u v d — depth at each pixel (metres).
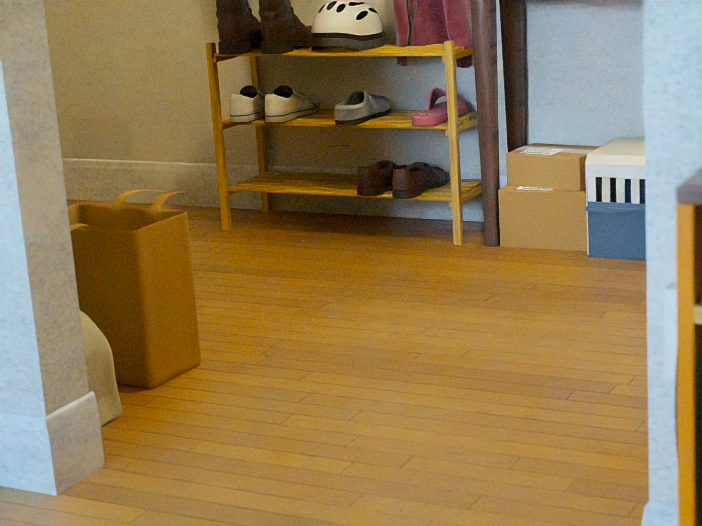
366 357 3.093
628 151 3.711
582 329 3.179
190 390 2.956
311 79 4.366
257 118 4.216
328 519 2.316
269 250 4.048
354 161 4.371
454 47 3.849
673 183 1.839
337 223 4.315
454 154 3.910
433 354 3.079
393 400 2.824
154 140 4.695
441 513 2.310
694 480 1.488
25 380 2.452
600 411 2.696
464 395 2.825
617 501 2.312
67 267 2.478
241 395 2.908
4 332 2.446
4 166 2.350
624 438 2.563
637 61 3.887
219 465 2.562
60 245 2.457
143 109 4.683
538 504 2.320
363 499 2.382
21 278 2.396
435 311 3.381
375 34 4.050
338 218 4.378
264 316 3.431
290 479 2.481
